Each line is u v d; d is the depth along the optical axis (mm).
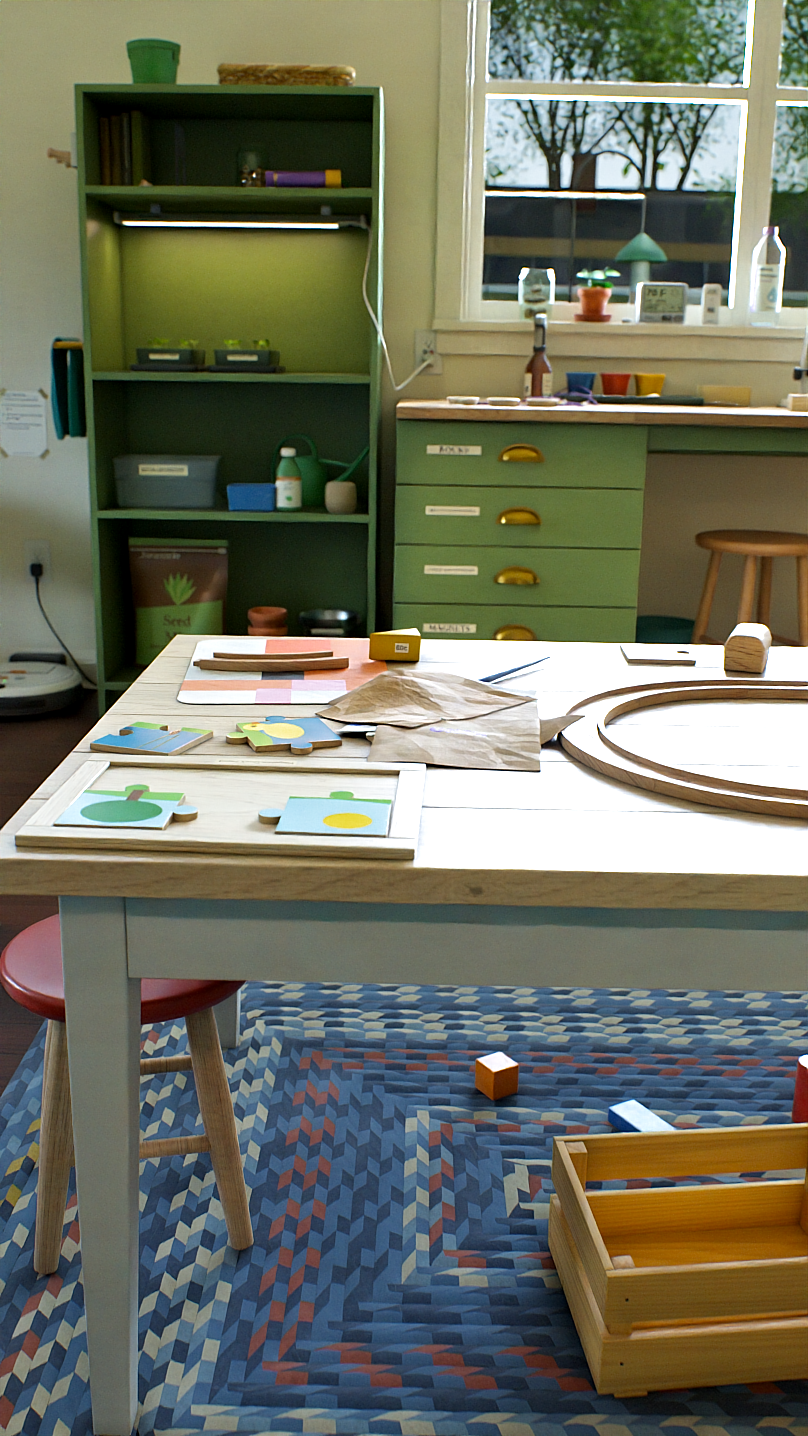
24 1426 1132
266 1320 1270
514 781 1132
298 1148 1551
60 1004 1250
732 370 3492
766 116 3428
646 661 1590
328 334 3471
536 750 1213
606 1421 1152
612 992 1957
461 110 3319
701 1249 1363
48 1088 1300
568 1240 1296
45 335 3489
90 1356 1102
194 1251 1366
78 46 3303
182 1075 1708
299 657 1545
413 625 3071
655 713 1362
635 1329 1252
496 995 1942
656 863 951
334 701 1362
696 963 1003
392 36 3289
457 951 1002
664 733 1289
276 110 3202
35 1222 1409
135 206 3311
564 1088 1692
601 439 2955
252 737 1227
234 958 1006
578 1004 1920
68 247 3430
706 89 3414
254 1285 1319
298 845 951
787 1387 1193
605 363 3492
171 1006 1260
